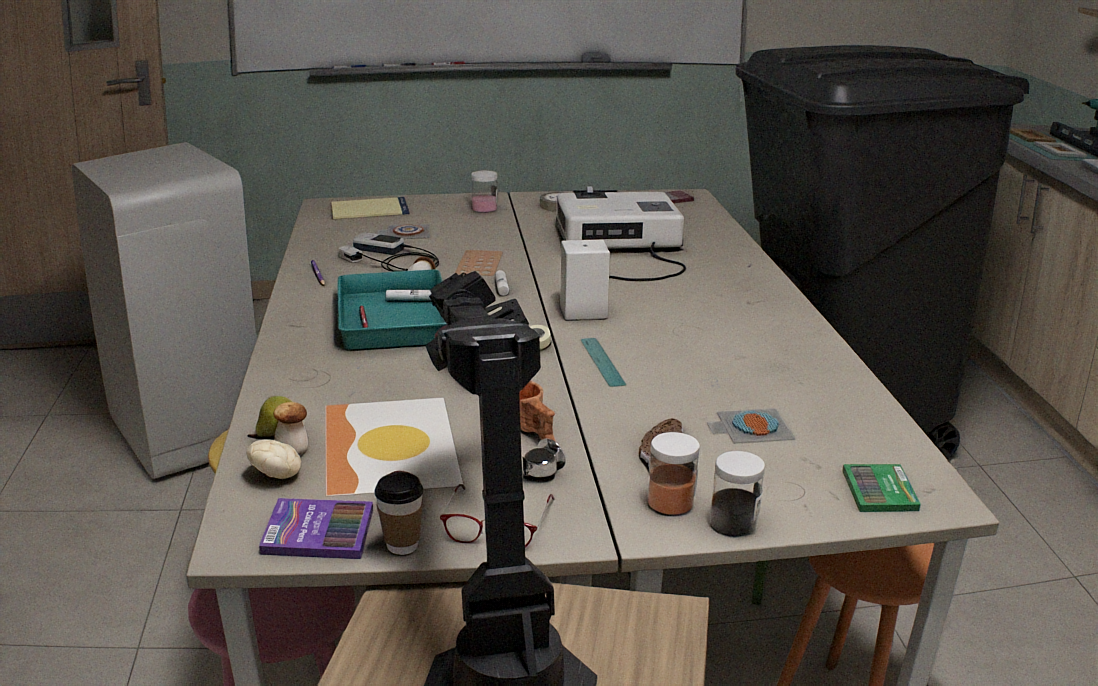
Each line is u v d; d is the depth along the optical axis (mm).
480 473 1625
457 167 4127
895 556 1892
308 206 2924
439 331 1163
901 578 1826
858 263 2651
